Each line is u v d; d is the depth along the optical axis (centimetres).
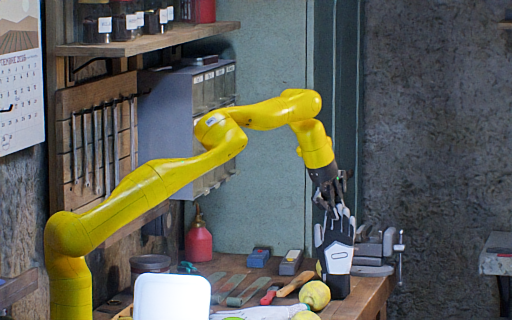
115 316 339.0
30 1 311.2
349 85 468.1
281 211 419.1
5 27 299.2
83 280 309.4
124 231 338.4
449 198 494.3
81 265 313.5
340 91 450.1
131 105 358.0
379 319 386.7
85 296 310.3
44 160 327.7
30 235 321.8
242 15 413.2
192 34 363.8
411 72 492.3
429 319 502.5
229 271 398.0
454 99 489.4
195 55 397.3
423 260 499.9
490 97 486.6
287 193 417.8
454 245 496.0
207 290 295.8
